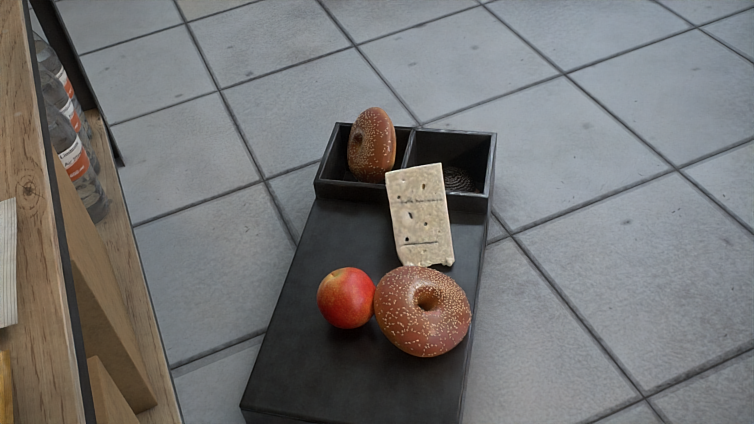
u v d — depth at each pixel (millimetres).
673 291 970
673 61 1325
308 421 825
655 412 853
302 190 1204
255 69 1481
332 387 844
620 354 913
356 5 1613
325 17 1593
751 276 971
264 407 837
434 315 833
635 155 1163
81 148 968
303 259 992
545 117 1258
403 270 873
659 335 925
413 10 1567
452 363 847
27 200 510
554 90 1308
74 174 964
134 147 1346
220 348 997
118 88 1495
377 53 1466
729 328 919
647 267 1003
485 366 925
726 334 914
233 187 1231
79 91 1217
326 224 1034
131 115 1420
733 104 1221
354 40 1512
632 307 960
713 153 1144
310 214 1052
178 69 1518
